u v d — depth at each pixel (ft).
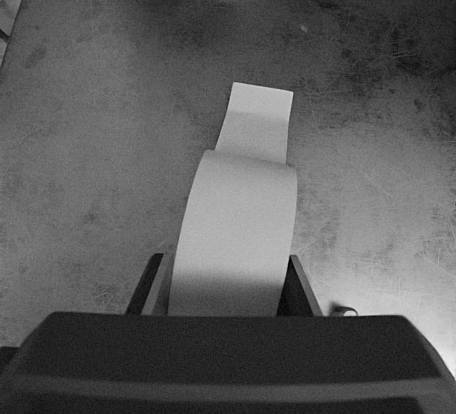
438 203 0.710
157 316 0.303
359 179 0.720
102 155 0.732
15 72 0.773
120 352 0.264
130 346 0.270
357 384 0.237
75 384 0.238
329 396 0.235
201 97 0.756
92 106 0.754
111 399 0.235
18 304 0.674
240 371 0.250
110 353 0.263
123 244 0.697
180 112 0.750
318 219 0.705
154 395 0.236
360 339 0.277
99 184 0.720
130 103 0.754
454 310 0.668
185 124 0.744
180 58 0.775
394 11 0.801
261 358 0.261
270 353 0.265
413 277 0.682
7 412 0.247
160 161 0.729
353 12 0.799
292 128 0.742
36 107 0.755
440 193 0.714
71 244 0.697
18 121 0.749
